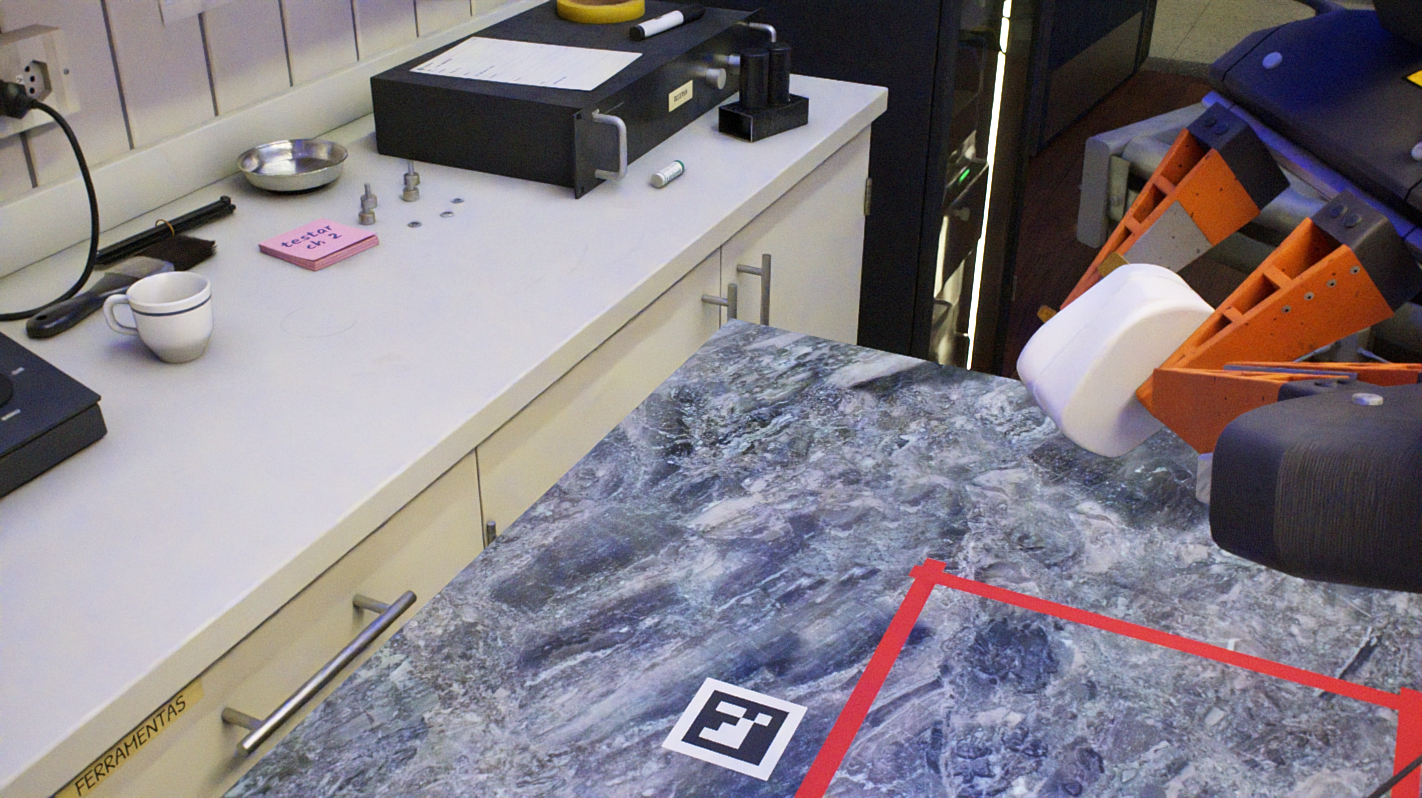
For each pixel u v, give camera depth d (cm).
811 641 80.6
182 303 103.7
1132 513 92.4
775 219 151.1
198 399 102.2
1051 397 39.2
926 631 81.5
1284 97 39.8
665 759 72.2
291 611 88.9
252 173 135.7
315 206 135.9
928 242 200.5
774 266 154.0
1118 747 73.1
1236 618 82.7
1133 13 467.7
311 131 153.0
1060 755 72.6
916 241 200.8
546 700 76.1
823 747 73.0
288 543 86.3
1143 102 466.1
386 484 92.7
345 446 96.5
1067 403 38.8
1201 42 534.7
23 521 88.2
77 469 93.6
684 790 70.3
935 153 193.9
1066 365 38.9
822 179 162.0
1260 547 26.5
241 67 144.2
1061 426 39.3
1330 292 36.5
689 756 72.4
